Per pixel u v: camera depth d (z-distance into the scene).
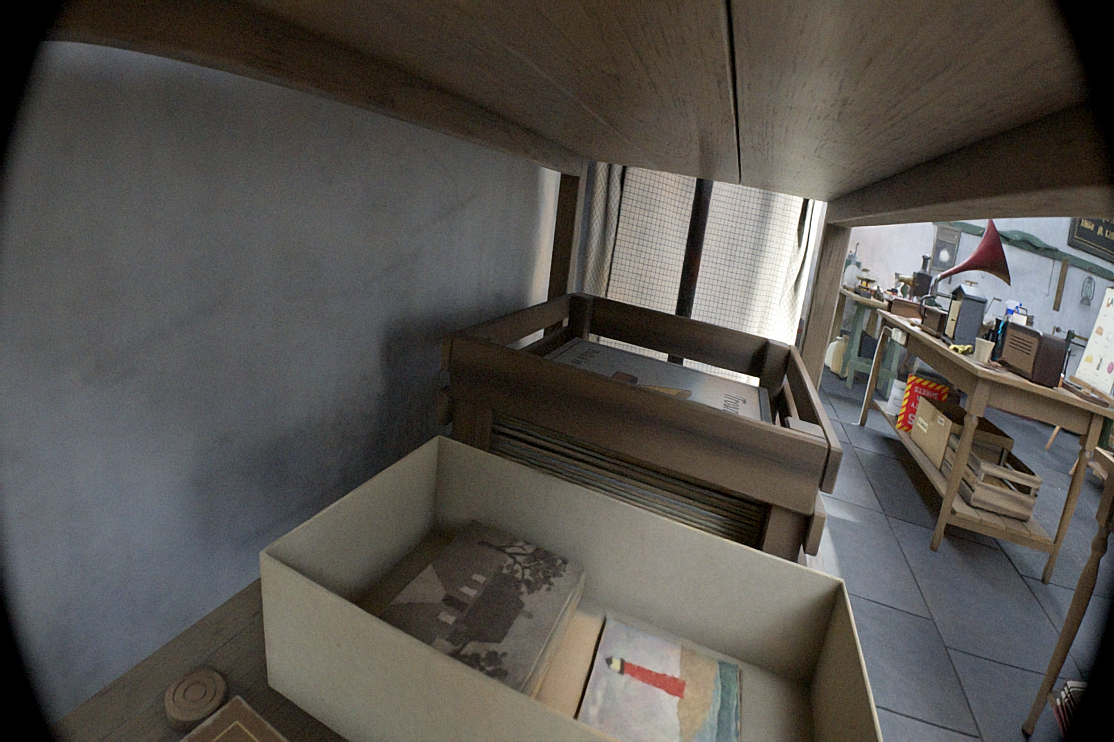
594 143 0.543
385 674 0.223
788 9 0.138
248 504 0.358
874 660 1.632
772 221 1.006
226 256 0.308
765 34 0.160
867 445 3.620
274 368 0.362
